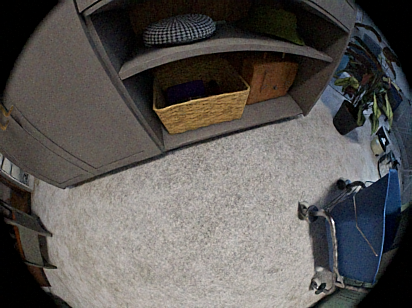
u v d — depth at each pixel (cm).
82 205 51.6
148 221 49.5
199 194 53.8
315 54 24.6
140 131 35.3
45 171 28.0
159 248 44.4
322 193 48.7
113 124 29.5
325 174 52.4
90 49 11.3
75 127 23.6
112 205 52.3
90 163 39.2
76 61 11.3
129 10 21.9
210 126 54.3
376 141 45.4
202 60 51.2
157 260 41.9
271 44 23.2
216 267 40.4
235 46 22.6
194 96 50.5
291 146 60.4
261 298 30.6
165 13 29.1
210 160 59.8
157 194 54.4
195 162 59.8
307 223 44.0
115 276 35.7
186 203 52.4
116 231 46.9
